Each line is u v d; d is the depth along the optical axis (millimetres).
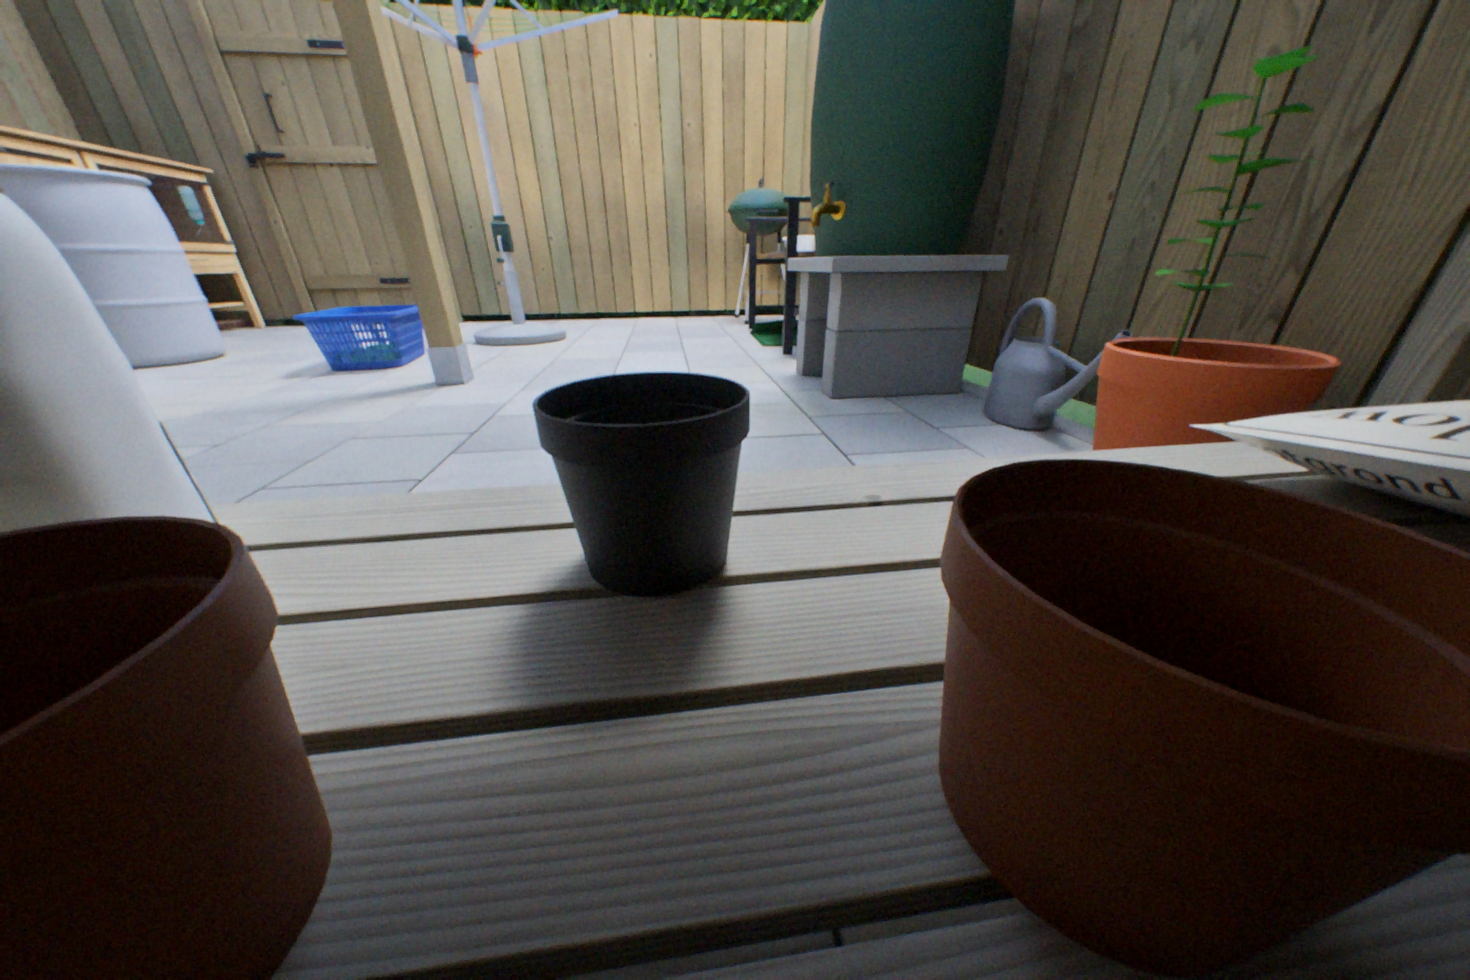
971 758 155
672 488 258
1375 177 719
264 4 2797
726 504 295
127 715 94
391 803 184
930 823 176
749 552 342
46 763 84
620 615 282
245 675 120
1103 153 1151
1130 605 194
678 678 239
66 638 153
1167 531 182
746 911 153
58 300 258
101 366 275
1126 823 114
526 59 3049
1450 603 127
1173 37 981
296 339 2883
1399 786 79
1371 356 735
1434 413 346
